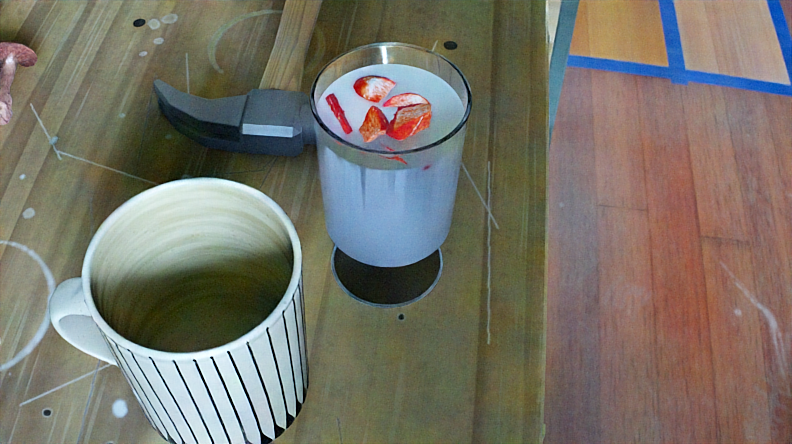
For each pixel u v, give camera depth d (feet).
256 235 1.293
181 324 1.437
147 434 1.344
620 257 4.834
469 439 1.357
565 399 4.304
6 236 1.568
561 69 3.077
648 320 4.589
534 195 1.656
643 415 4.252
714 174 5.226
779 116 5.562
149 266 1.312
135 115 1.761
